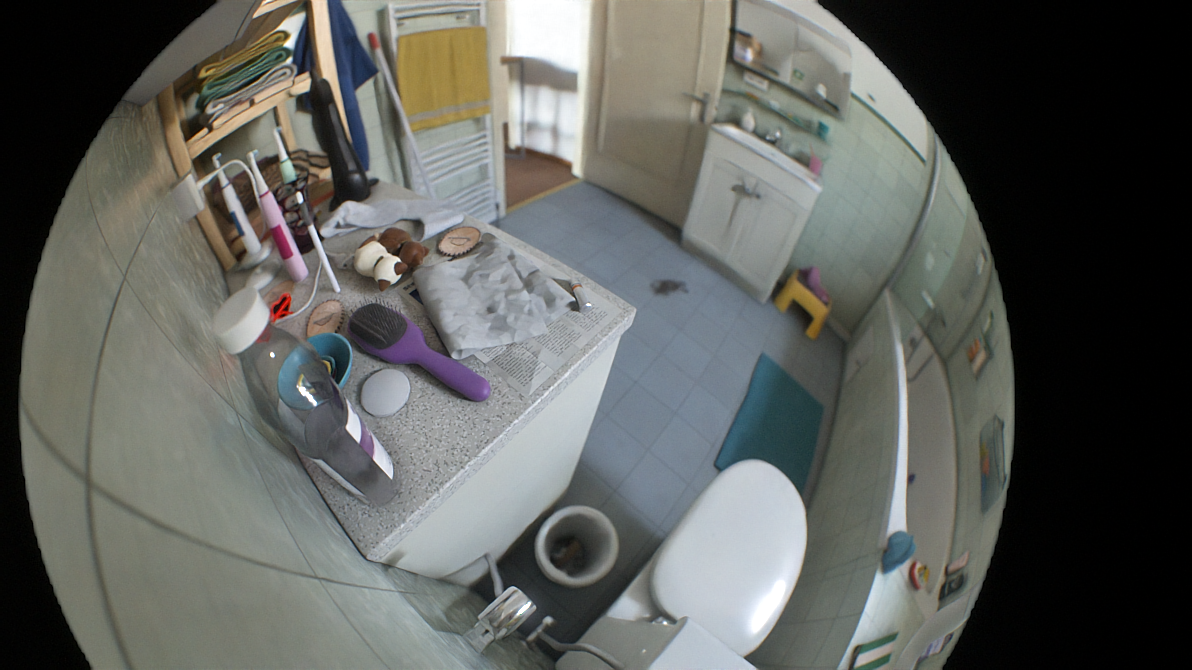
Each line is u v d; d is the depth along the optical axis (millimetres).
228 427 179
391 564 344
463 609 503
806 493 1106
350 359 347
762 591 564
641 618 611
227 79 241
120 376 67
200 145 298
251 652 63
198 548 76
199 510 92
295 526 188
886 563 420
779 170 1012
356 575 225
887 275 1008
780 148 1138
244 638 66
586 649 334
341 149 474
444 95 1023
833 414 1285
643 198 2006
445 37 779
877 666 267
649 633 335
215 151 587
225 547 95
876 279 1100
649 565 668
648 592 639
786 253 1286
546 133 2289
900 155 420
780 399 1326
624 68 1313
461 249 472
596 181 2184
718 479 711
